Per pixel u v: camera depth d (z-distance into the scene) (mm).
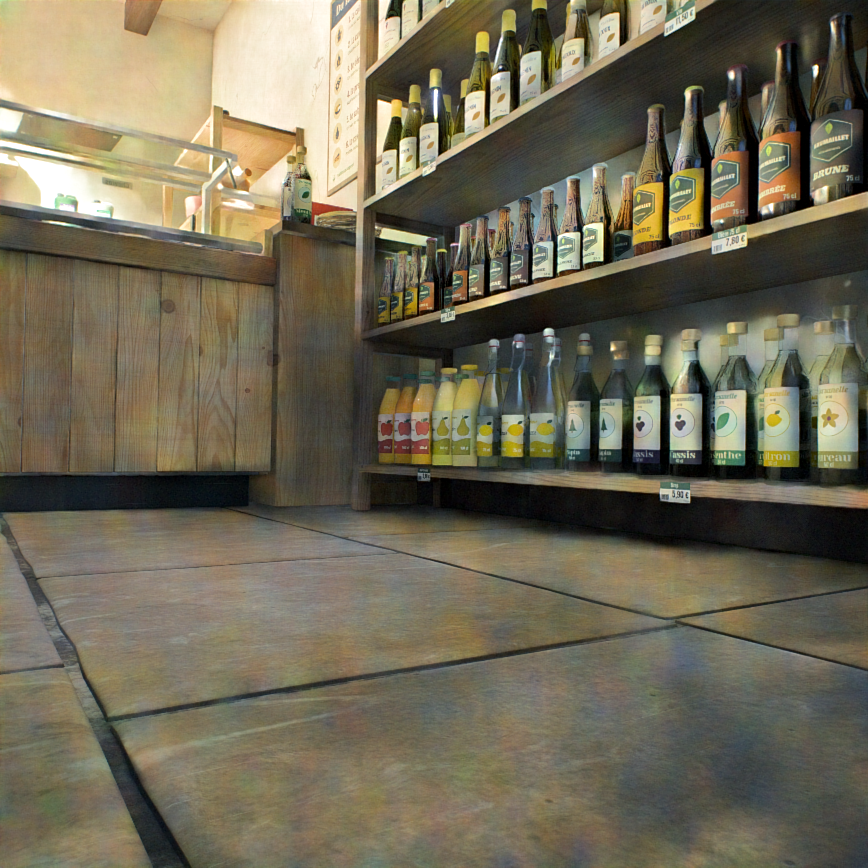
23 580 1026
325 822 371
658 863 339
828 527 1377
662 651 704
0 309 1928
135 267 2108
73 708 529
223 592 954
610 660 671
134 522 1803
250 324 2281
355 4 3117
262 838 355
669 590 1020
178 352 2166
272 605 879
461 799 398
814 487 1110
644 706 550
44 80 4500
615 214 1852
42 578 1038
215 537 1532
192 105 4967
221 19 4884
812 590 1041
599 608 895
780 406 1127
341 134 3203
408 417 2110
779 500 1085
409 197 2158
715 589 1032
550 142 1759
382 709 534
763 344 1499
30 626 761
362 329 2258
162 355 2142
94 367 2046
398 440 2120
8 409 1936
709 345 1608
